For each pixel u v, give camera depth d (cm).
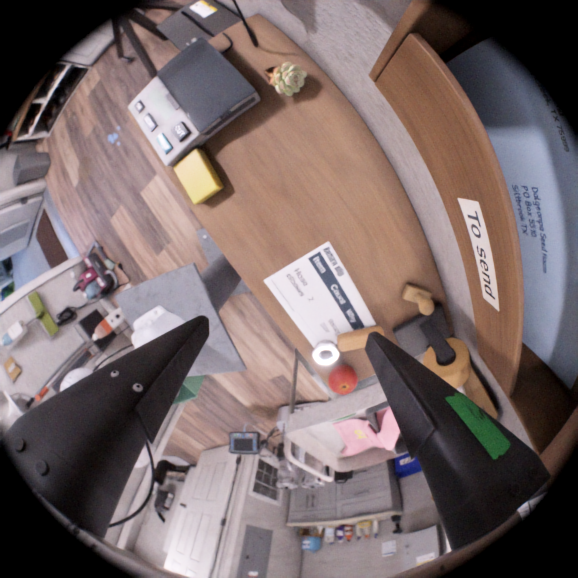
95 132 96.6
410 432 5.6
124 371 5.5
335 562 119.0
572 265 5.7
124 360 5.9
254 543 123.3
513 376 11.0
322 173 34.4
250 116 30.8
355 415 61.8
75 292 128.6
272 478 209.9
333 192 35.6
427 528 100.4
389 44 5.6
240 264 42.6
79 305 128.6
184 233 128.2
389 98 10.2
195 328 9.2
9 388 47.9
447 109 6.4
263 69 26.4
